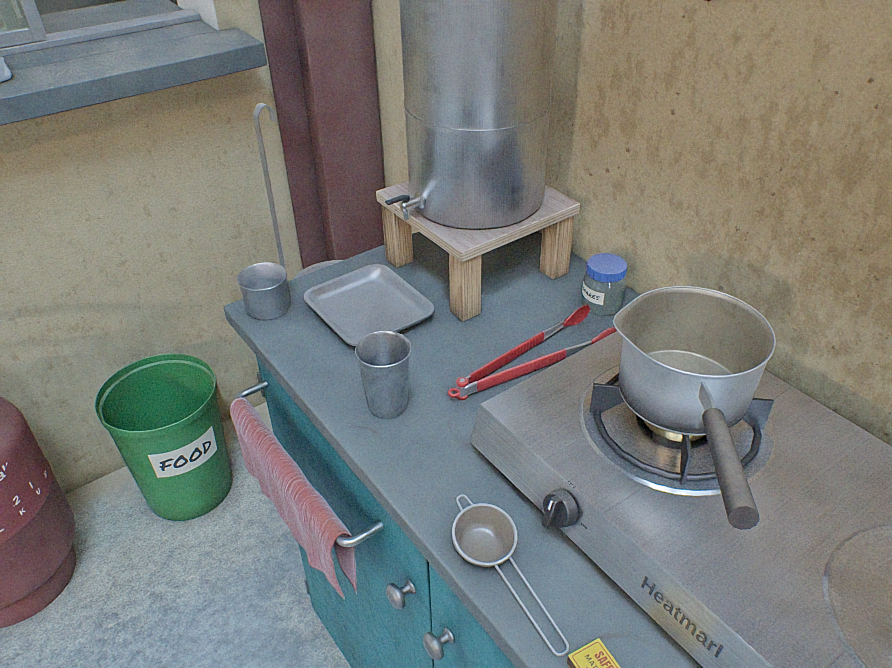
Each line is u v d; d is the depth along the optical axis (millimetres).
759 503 767
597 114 1130
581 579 798
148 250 1718
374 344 976
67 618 1654
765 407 825
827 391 988
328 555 976
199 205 1737
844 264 900
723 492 576
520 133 1026
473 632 848
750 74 905
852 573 703
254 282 1184
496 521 831
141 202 1652
